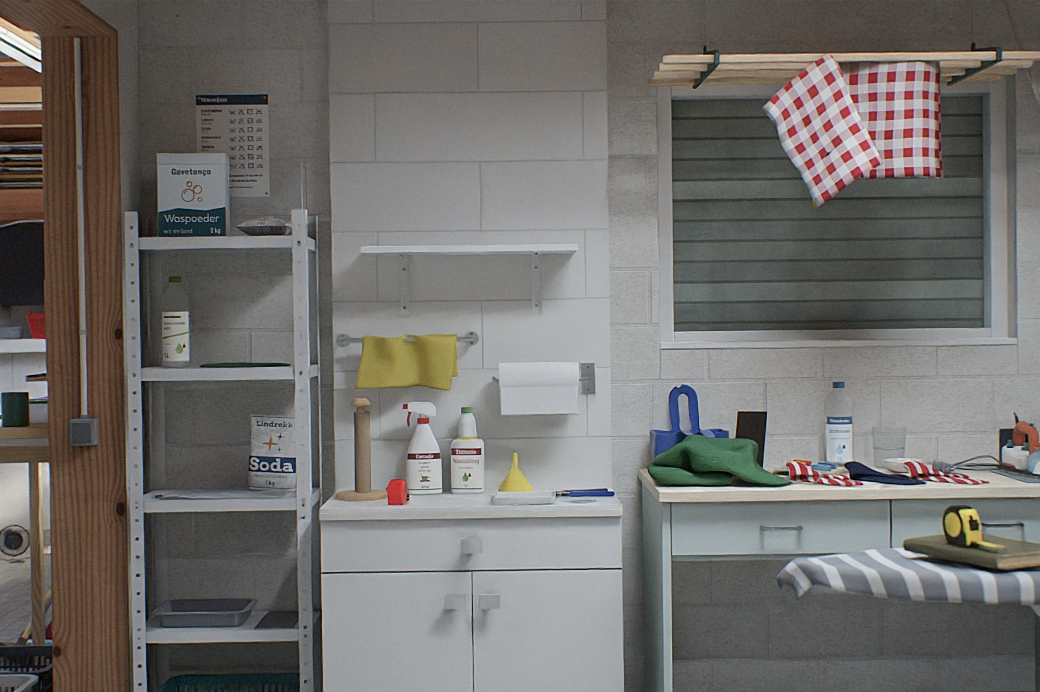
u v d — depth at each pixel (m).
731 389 4.467
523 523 4.031
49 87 4.165
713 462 3.944
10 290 8.997
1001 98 4.534
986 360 4.471
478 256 4.392
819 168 3.913
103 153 4.170
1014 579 2.513
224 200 4.273
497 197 4.389
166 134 4.437
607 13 4.440
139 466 4.162
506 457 4.405
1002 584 2.507
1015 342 4.465
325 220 4.447
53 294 4.177
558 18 4.379
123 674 4.201
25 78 6.477
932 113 3.960
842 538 3.905
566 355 4.400
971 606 4.487
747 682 4.486
